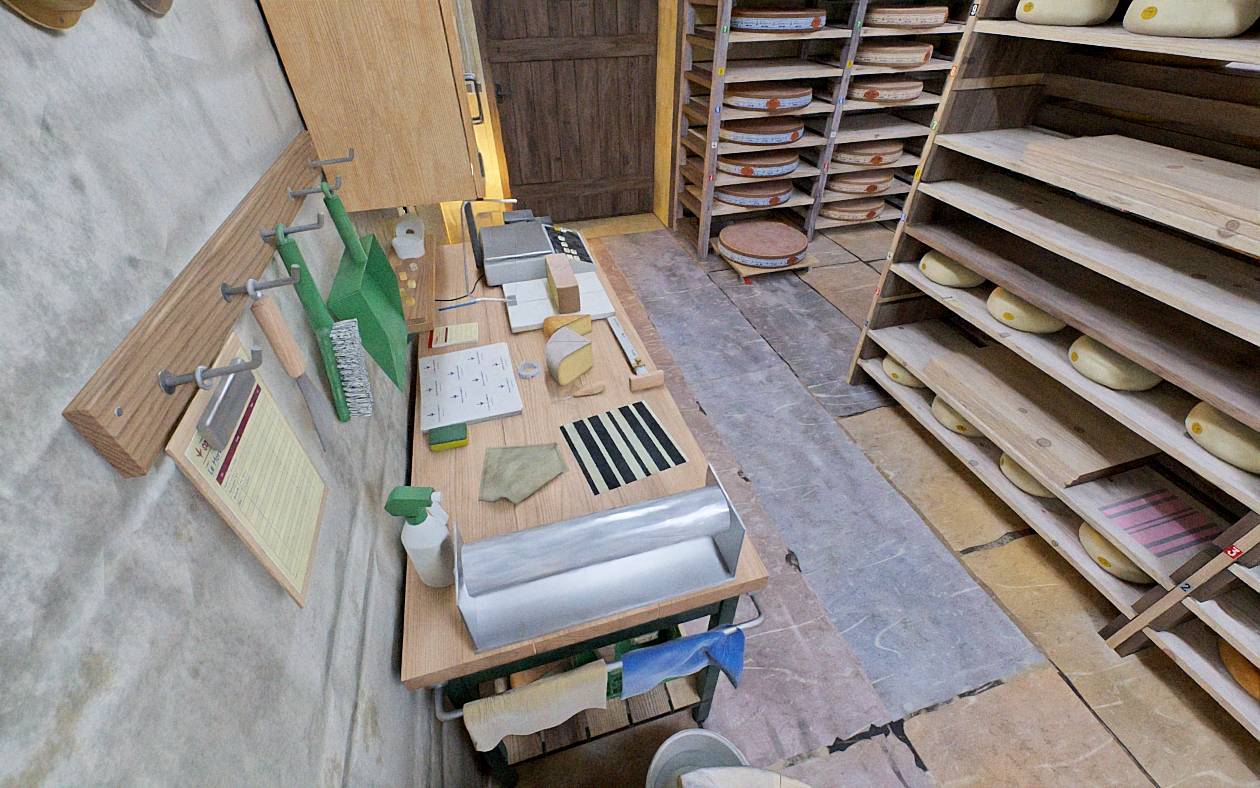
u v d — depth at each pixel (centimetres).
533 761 146.5
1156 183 137.5
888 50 340.5
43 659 31.0
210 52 66.6
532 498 112.1
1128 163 149.6
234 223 59.5
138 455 38.0
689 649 93.9
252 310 55.2
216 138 63.9
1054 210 184.6
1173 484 178.3
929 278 218.4
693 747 136.0
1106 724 152.8
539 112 400.6
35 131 37.4
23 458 32.3
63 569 33.5
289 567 51.1
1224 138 162.9
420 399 138.2
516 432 128.1
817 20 313.8
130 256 44.9
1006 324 189.8
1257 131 144.7
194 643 43.8
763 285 363.8
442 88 100.1
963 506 214.3
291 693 57.0
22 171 35.7
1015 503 194.5
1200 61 166.1
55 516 33.6
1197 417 143.0
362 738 73.0
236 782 45.6
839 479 226.0
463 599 81.0
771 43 377.6
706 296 352.2
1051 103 203.8
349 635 75.4
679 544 101.5
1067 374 168.7
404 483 121.5
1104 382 161.5
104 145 44.3
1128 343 151.0
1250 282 142.1
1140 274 146.2
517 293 176.8
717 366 290.6
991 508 213.4
